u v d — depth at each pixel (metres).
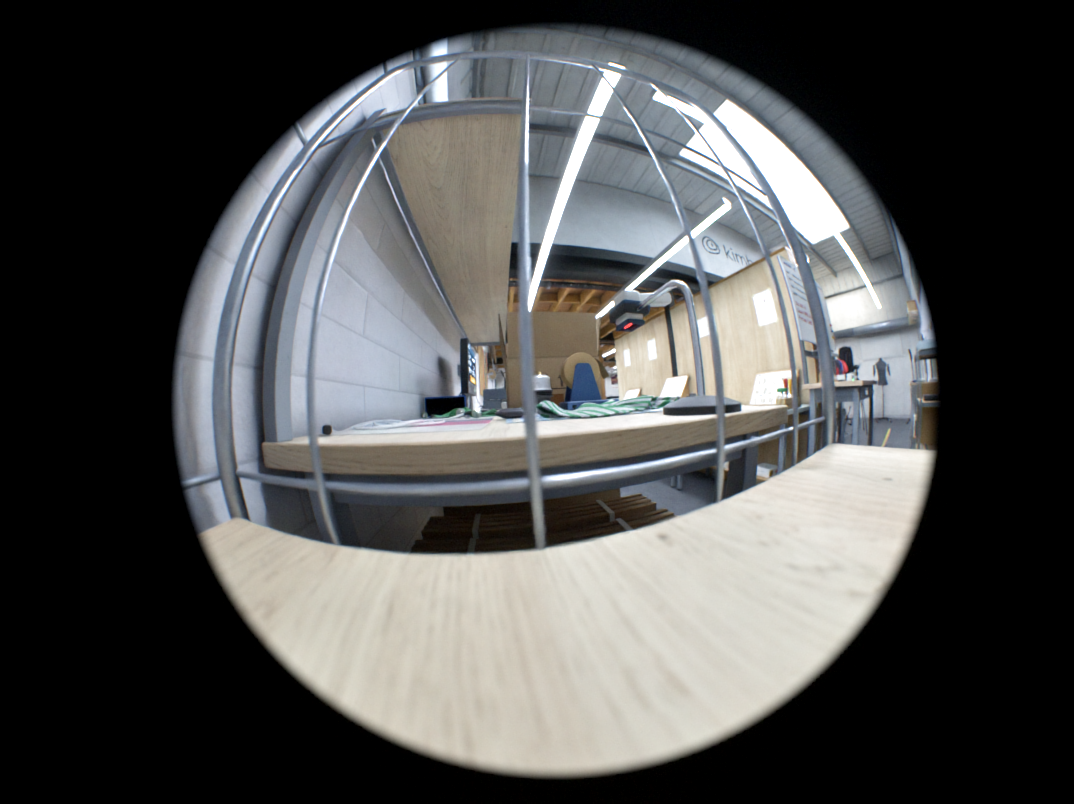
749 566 0.071
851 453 0.139
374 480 0.224
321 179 0.164
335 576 0.067
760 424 0.278
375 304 0.479
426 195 0.455
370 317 0.460
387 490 0.110
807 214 2.098
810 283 0.196
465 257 0.810
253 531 0.064
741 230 3.334
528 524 0.497
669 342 3.062
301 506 0.210
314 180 0.149
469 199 0.512
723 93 0.672
